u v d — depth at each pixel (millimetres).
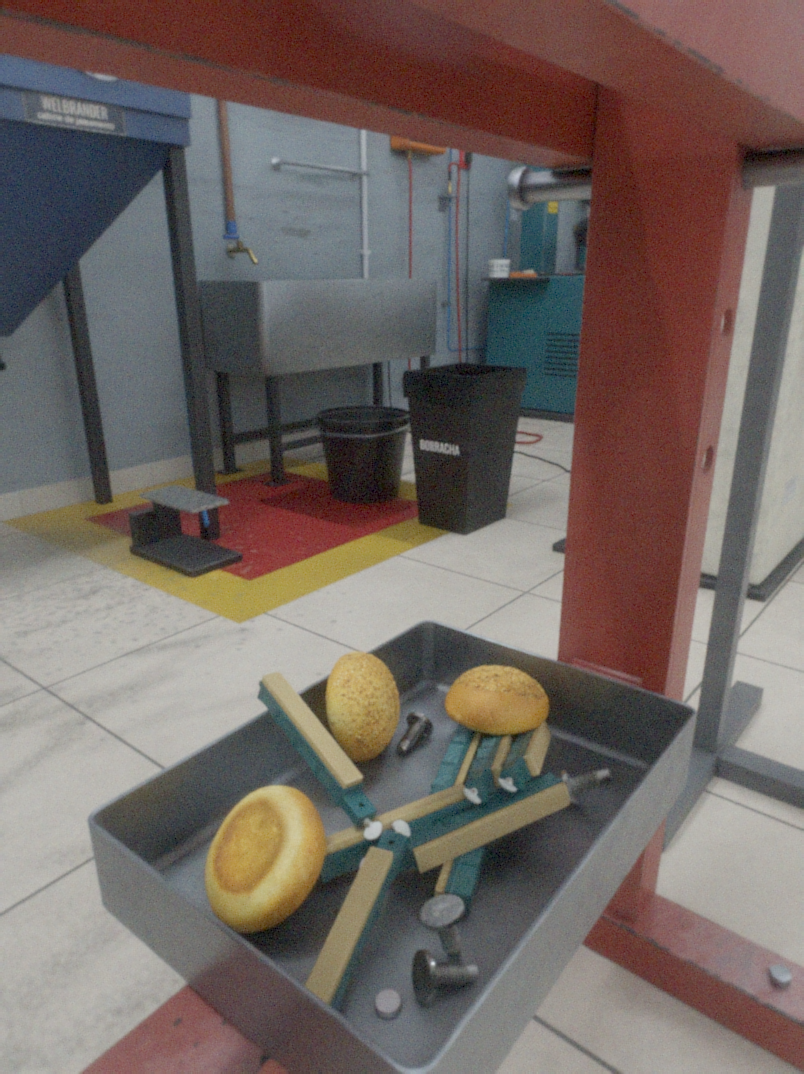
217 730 1080
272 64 315
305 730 443
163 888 342
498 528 1939
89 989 689
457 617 1435
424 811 424
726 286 518
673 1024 655
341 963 336
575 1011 667
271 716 470
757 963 655
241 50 302
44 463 2071
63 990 688
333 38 337
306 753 446
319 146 2586
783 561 1654
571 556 634
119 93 1415
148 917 362
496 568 1675
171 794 425
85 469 2168
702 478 568
